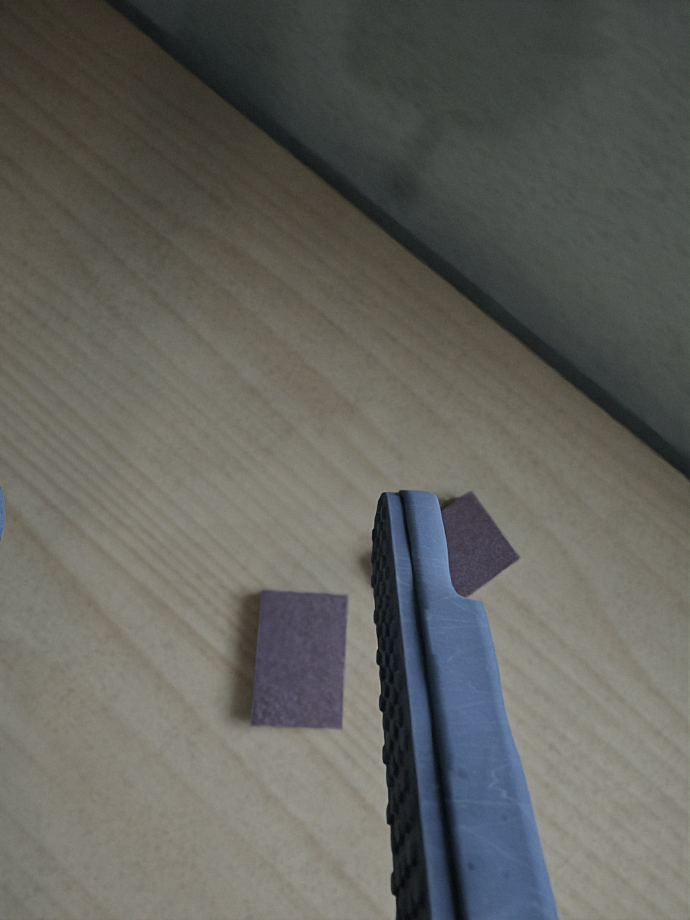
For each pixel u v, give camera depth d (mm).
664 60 350
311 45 527
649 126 383
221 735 454
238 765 450
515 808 69
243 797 445
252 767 451
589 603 512
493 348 565
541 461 541
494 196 512
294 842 441
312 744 459
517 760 74
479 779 71
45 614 462
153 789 440
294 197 584
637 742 486
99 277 539
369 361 547
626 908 454
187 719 454
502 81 429
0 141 564
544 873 65
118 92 592
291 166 592
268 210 577
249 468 509
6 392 503
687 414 548
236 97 656
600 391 607
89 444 500
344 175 629
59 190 558
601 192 441
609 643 505
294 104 600
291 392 531
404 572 96
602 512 534
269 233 570
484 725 77
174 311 539
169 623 471
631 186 421
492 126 462
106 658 459
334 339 549
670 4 328
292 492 508
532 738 478
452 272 627
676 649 510
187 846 433
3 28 597
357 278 568
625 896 456
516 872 64
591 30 364
